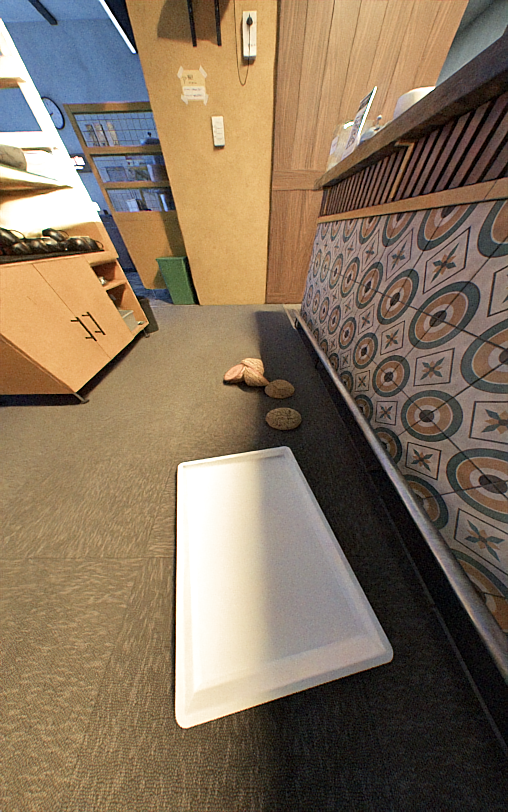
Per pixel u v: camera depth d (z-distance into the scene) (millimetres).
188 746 327
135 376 1190
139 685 372
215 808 291
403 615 433
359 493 636
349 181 761
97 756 322
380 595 458
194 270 2039
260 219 1712
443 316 411
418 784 301
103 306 1069
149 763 317
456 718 341
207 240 1832
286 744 327
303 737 331
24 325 693
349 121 1286
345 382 851
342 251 846
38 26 2522
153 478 689
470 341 362
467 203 364
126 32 2307
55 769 315
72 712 353
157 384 1122
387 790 299
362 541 538
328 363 887
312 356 1287
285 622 426
